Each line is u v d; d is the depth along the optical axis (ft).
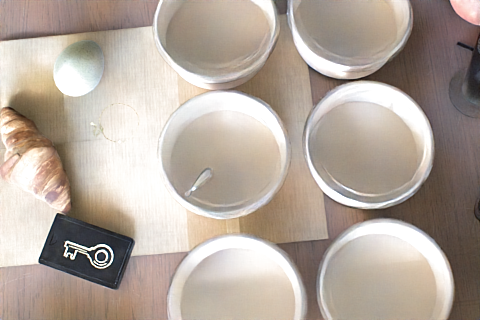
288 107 3.082
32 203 2.995
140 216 2.974
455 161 3.023
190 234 2.953
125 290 2.911
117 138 3.059
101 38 3.176
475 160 3.023
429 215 2.968
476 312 2.866
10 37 3.198
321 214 2.965
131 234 2.956
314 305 2.885
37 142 2.897
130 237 2.901
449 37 3.164
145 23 3.203
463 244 2.936
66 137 3.064
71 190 3.006
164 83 3.118
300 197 2.984
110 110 3.091
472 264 2.915
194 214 2.973
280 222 2.959
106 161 3.035
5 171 2.868
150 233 2.956
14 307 2.900
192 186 2.768
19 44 3.176
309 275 2.915
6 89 3.123
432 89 3.105
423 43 3.158
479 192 2.989
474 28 3.173
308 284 2.906
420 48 3.153
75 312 2.892
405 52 3.149
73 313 2.891
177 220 2.968
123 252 2.885
